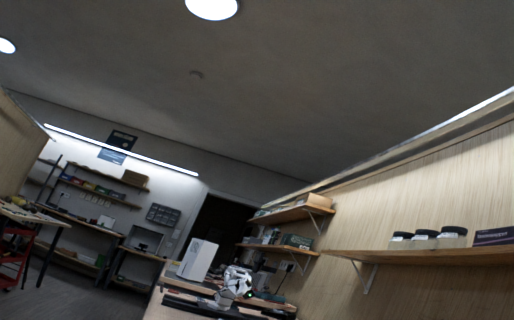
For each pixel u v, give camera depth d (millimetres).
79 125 4815
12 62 3566
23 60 3435
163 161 4922
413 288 900
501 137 834
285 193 5147
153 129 4803
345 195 1818
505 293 559
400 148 1193
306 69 2432
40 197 4322
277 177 5207
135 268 4310
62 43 2840
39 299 2172
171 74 3041
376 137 3186
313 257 1787
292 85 2712
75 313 2227
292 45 2188
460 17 1426
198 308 1050
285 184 5195
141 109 4138
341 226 1666
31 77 3954
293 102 2989
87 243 4274
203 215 8249
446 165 1068
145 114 4279
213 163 5072
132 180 4501
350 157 3862
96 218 4428
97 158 4717
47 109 4774
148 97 3709
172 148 5017
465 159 975
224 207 8427
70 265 4088
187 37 2383
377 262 1120
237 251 7636
